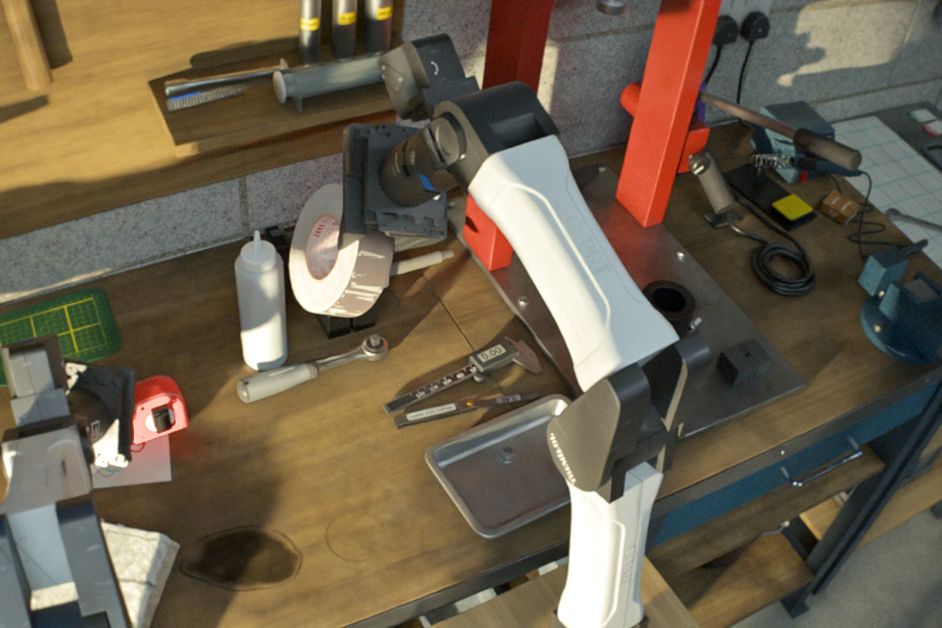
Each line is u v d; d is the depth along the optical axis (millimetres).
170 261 1333
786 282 1392
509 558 1054
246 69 1148
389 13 1162
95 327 1229
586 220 705
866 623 2015
